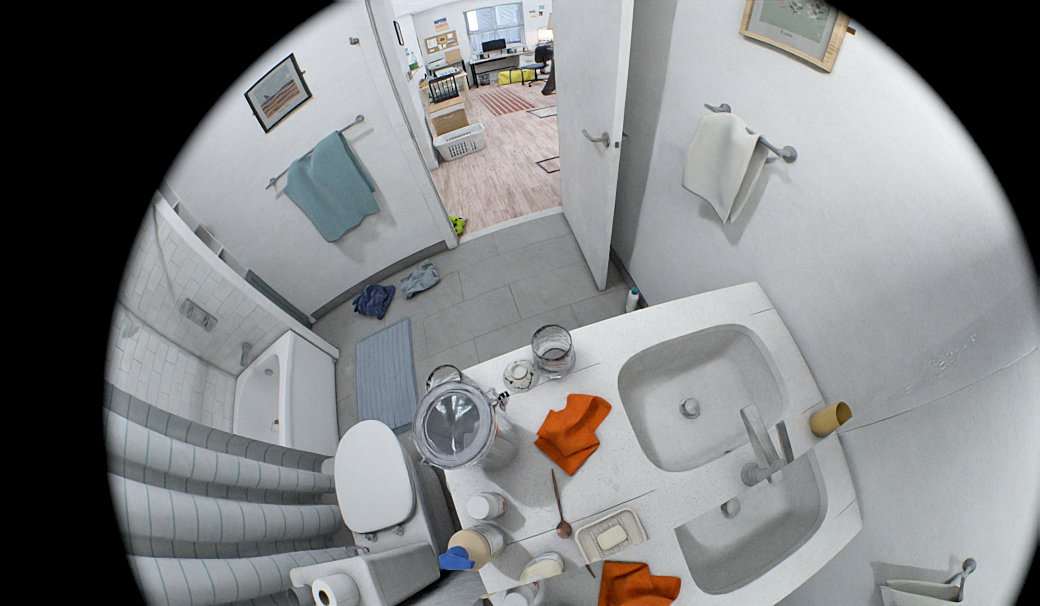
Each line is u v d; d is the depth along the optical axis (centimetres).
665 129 69.2
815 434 58.0
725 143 47.1
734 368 78.4
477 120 261.9
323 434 127.7
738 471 56.8
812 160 33.3
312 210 86.8
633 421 75.5
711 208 74.8
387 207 125.6
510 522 54.5
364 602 51.4
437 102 233.7
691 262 100.5
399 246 158.1
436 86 217.2
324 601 42.9
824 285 49.8
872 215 27.9
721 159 52.1
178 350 45.6
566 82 77.8
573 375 62.4
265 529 57.0
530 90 306.3
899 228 23.3
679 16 22.1
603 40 38.4
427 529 95.2
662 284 130.2
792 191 44.1
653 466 57.4
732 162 47.7
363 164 90.1
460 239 183.5
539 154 218.9
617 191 126.2
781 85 24.0
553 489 56.3
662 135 72.6
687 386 79.0
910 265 24.8
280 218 81.3
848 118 17.2
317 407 127.9
